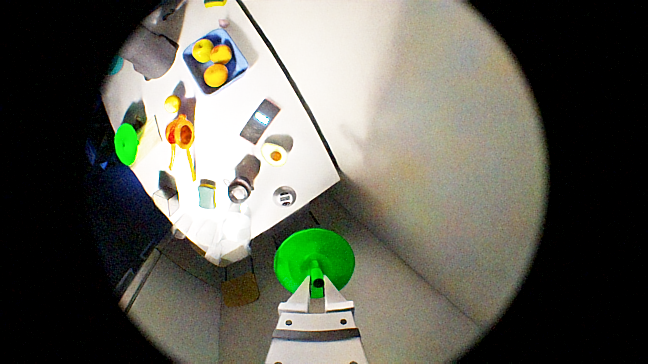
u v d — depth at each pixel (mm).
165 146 255
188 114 266
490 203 69
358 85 193
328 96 297
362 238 688
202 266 654
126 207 490
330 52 177
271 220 493
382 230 517
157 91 173
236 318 435
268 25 217
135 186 549
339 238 217
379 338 207
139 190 585
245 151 385
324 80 261
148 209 675
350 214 894
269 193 458
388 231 460
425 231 238
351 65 169
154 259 305
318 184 518
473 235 103
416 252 317
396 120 176
